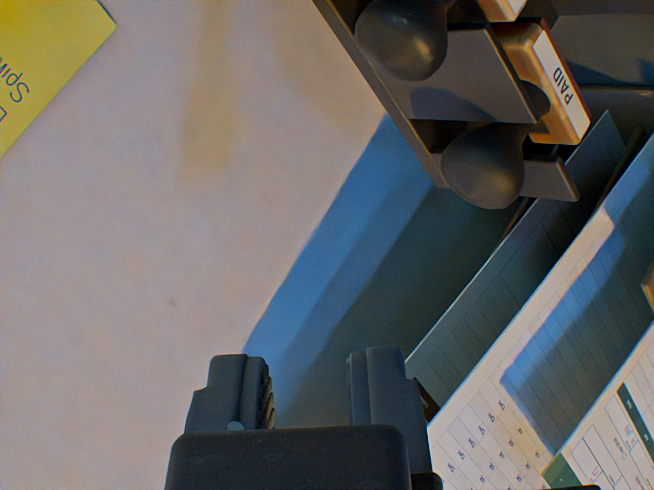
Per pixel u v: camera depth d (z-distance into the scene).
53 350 0.396
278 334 0.481
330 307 0.503
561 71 0.377
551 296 0.452
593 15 0.465
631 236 0.479
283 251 0.477
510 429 0.460
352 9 0.373
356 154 0.503
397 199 0.528
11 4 0.360
